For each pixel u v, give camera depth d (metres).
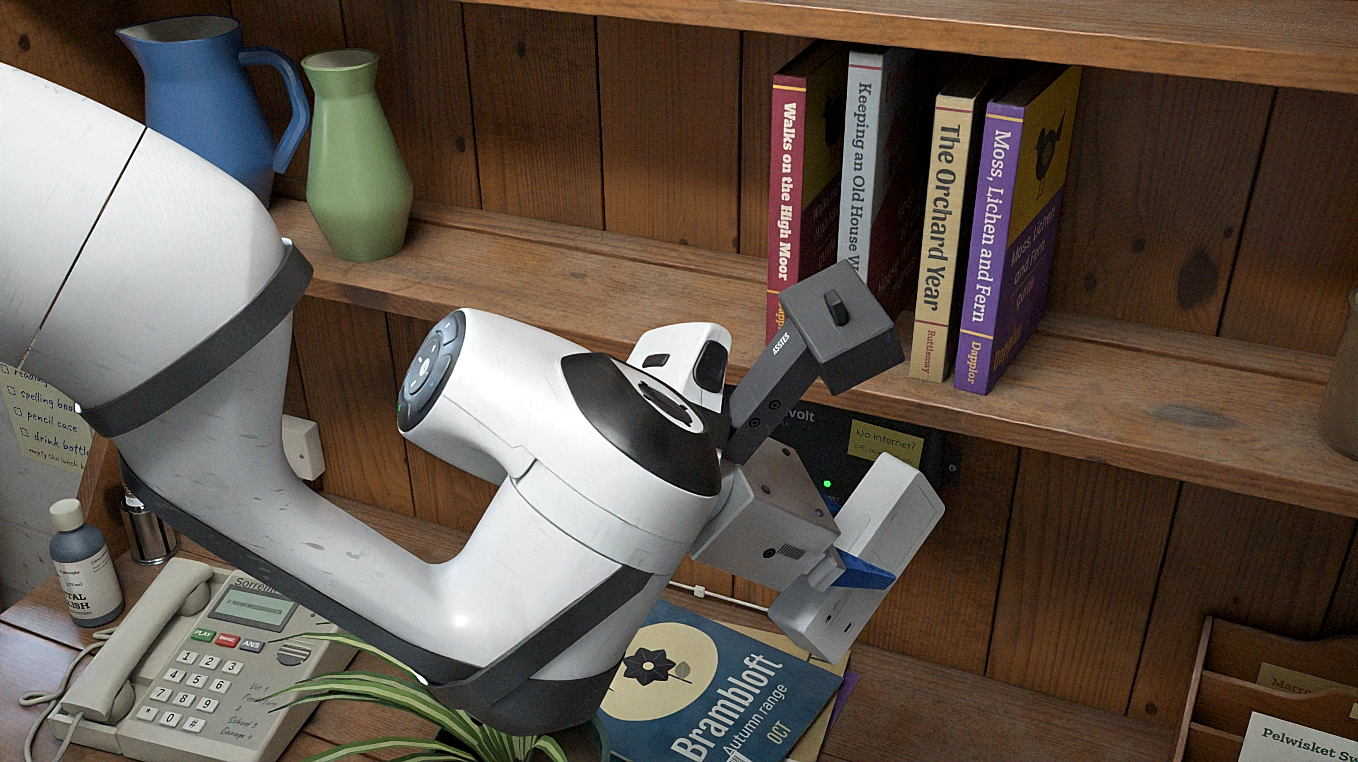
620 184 1.080
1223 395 0.857
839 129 0.906
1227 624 1.024
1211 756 1.012
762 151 1.010
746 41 0.971
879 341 0.680
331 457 1.411
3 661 1.211
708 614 1.258
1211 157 0.871
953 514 1.102
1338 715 0.980
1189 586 1.040
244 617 1.174
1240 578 1.017
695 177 1.047
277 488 0.534
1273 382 0.871
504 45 1.061
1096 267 0.942
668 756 1.072
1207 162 0.873
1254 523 0.989
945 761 1.089
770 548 0.755
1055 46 0.707
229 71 1.067
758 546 0.751
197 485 0.513
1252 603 1.023
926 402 0.854
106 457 1.302
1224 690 1.015
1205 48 0.676
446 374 0.610
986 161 0.781
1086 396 0.858
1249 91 0.841
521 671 0.574
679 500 0.574
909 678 1.177
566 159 1.091
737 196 1.040
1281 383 0.869
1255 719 0.978
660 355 0.737
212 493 0.517
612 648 0.596
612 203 1.093
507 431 0.594
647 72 1.018
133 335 0.471
